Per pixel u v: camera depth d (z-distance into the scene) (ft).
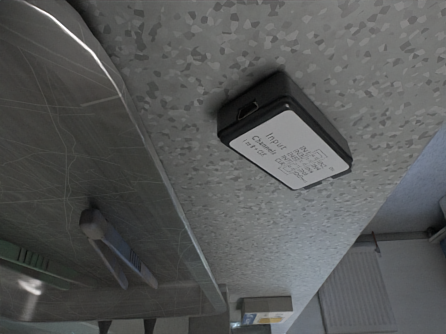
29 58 0.296
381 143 0.429
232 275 0.952
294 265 0.883
